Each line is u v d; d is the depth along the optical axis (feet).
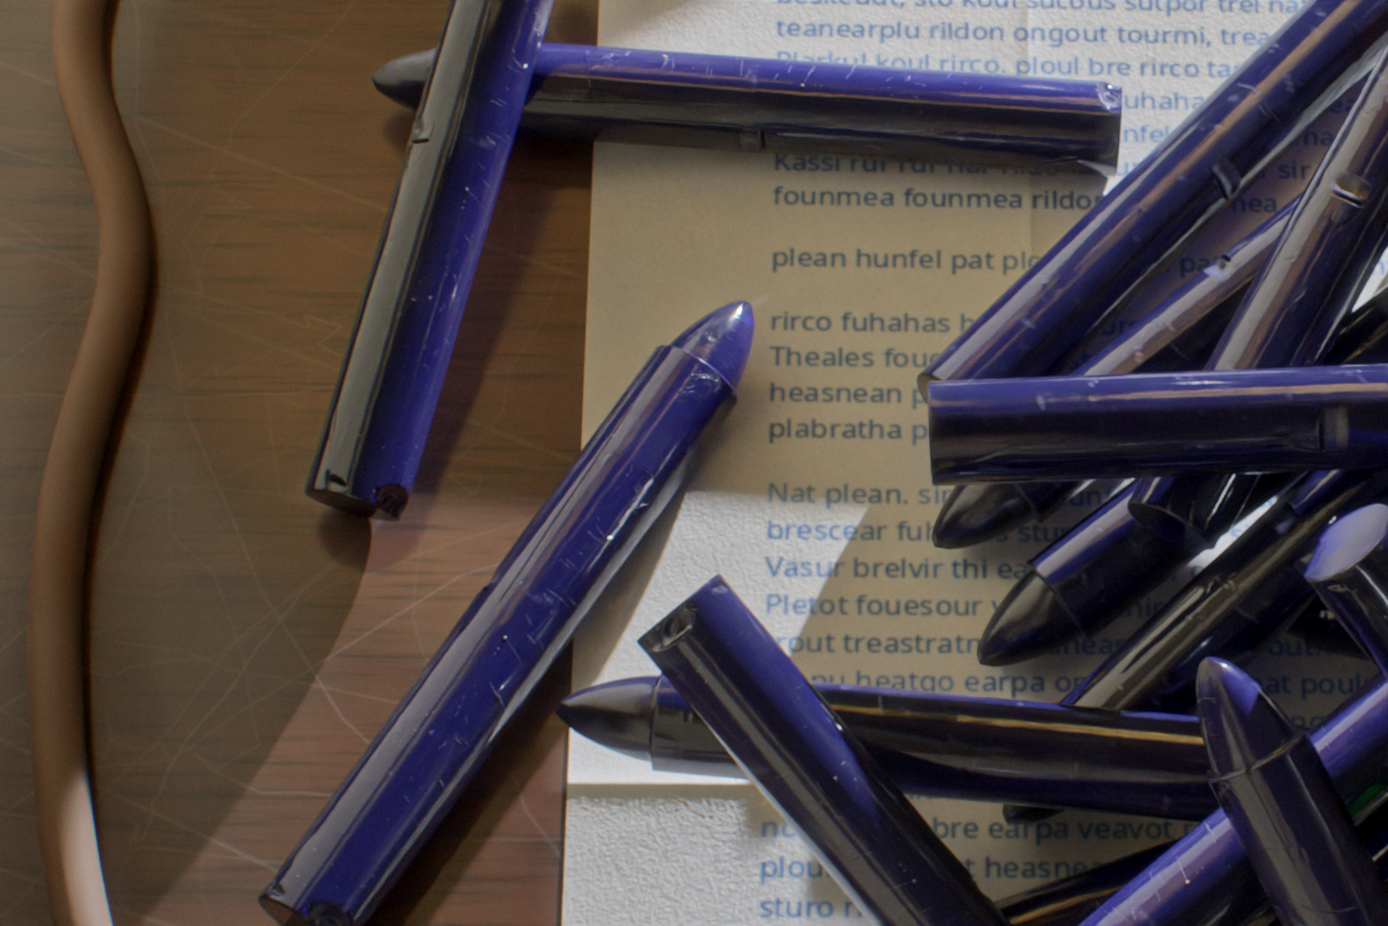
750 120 1.578
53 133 1.589
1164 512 1.466
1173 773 1.437
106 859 1.467
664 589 1.527
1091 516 1.514
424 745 1.454
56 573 1.491
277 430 1.543
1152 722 1.446
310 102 1.603
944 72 1.592
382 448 1.501
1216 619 1.476
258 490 1.532
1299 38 1.605
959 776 1.439
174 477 1.532
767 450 1.554
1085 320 1.553
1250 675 1.531
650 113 1.576
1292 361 1.486
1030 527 1.549
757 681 1.396
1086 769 1.437
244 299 1.565
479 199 1.529
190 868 1.468
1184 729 1.444
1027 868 1.492
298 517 1.529
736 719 1.396
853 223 1.598
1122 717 1.447
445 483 1.539
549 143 1.604
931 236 1.598
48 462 1.514
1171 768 1.437
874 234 1.597
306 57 1.611
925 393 1.552
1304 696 1.529
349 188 1.589
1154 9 1.650
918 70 1.591
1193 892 1.381
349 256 1.576
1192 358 1.530
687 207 1.595
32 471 1.528
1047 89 1.588
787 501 1.546
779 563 1.535
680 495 1.544
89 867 1.448
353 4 1.623
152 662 1.500
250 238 1.576
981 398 1.437
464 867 1.476
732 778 1.453
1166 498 1.467
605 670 1.512
